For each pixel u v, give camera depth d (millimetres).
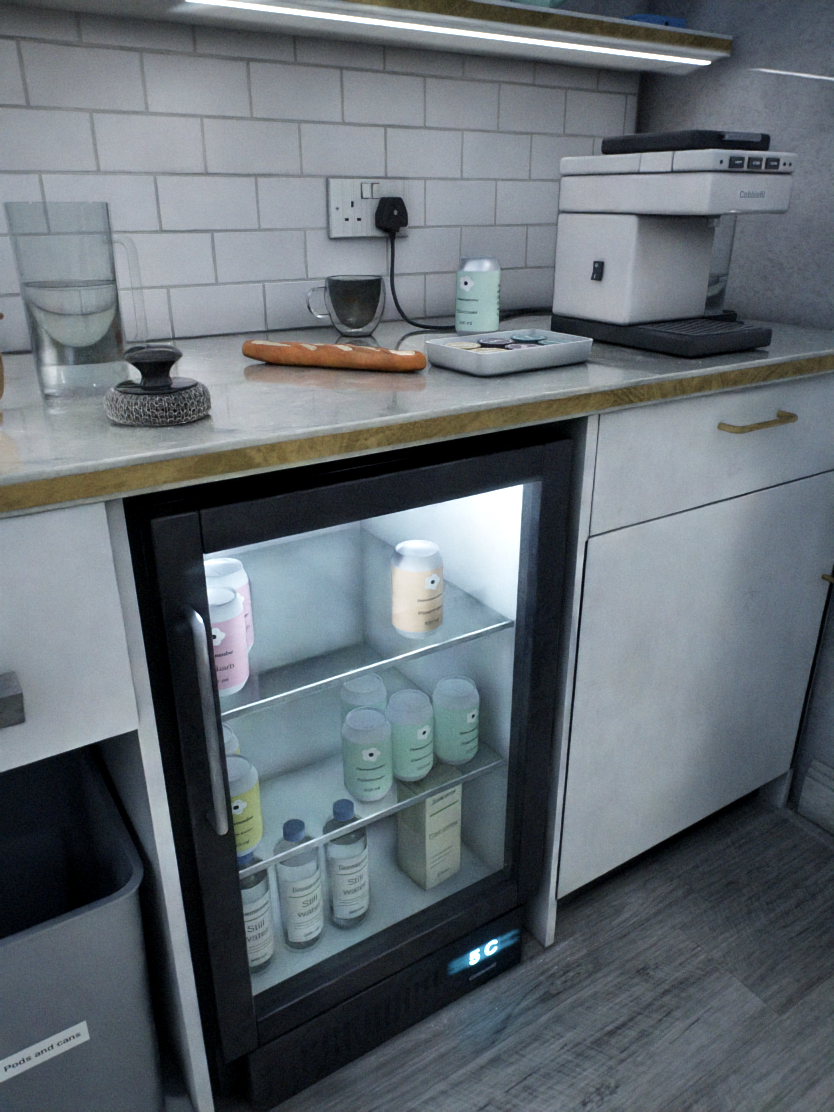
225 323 1282
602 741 1219
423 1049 1165
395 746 1133
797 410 1210
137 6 1017
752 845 1533
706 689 1329
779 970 1285
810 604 1421
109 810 971
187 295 1237
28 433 748
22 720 705
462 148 1403
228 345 1198
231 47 1158
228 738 1062
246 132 1206
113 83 1095
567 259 1238
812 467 1282
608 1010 1221
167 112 1141
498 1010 1221
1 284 1101
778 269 1426
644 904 1405
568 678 1127
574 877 1301
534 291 1586
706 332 1117
